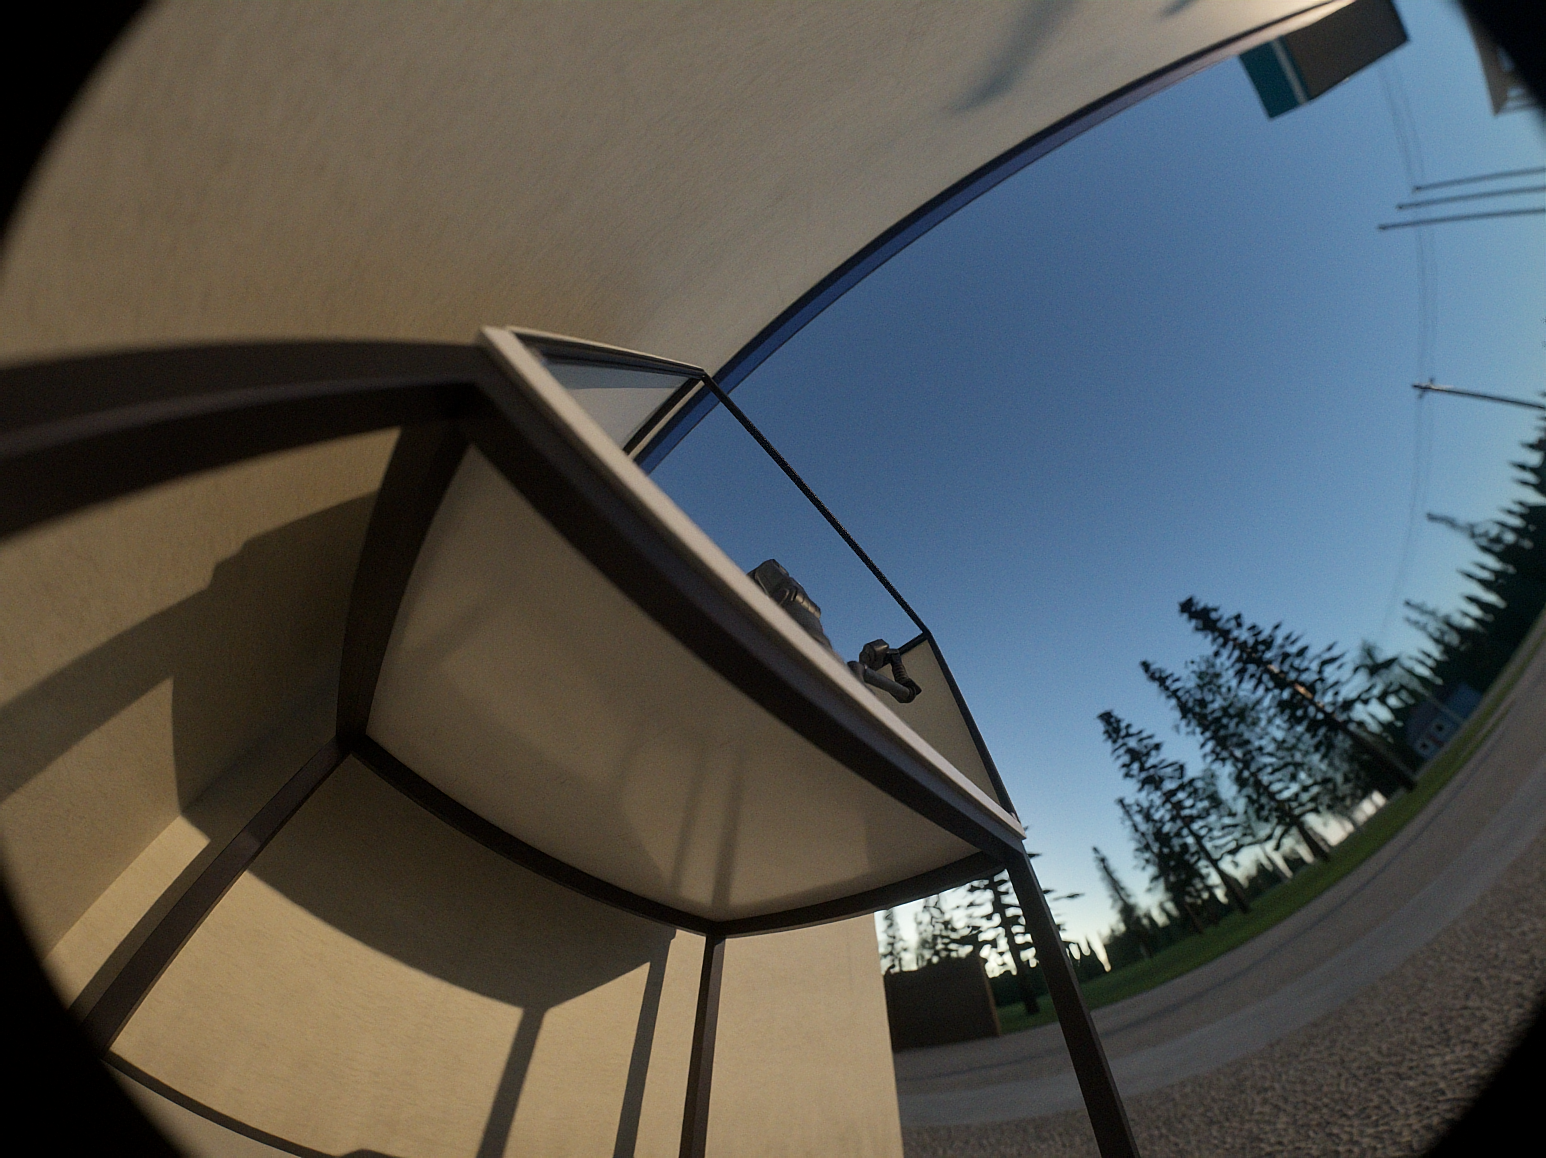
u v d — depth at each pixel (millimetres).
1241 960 1762
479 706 374
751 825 474
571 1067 366
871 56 311
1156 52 588
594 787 440
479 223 225
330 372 97
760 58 243
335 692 510
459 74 101
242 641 234
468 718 386
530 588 298
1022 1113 712
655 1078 439
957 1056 2703
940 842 523
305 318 146
